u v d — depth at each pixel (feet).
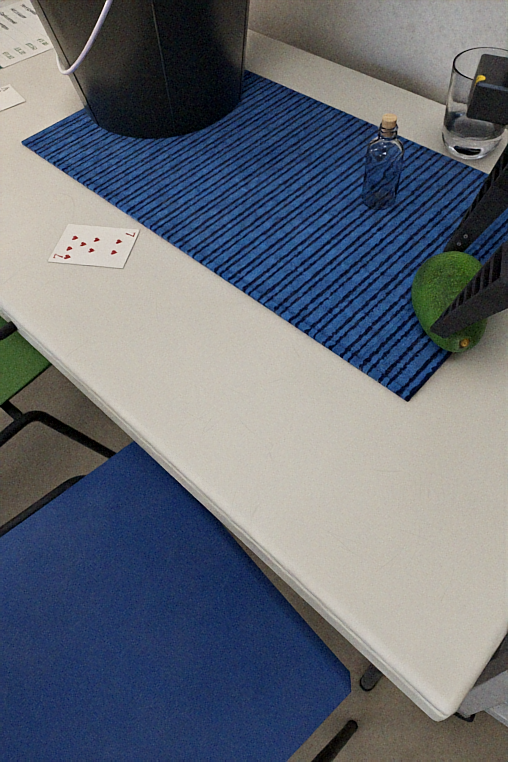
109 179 2.297
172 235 2.080
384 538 1.404
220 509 1.498
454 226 2.031
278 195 2.183
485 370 1.680
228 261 1.985
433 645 1.260
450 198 2.122
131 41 2.056
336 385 1.676
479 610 1.297
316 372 1.707
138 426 1.634
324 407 1.634
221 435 1.597
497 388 1.641
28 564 2.348
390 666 1.264
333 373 1.702
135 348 1.796
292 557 1.389
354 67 2.899
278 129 2.444
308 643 2.114
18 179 2.352
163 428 1.620
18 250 2.095
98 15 1.979
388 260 1.948
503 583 1.328
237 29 2.254
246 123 2.484
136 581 2.303
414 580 1.343
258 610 2.204
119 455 2.596
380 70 2.804
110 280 1.980
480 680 2.529
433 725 3.218
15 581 2.312
